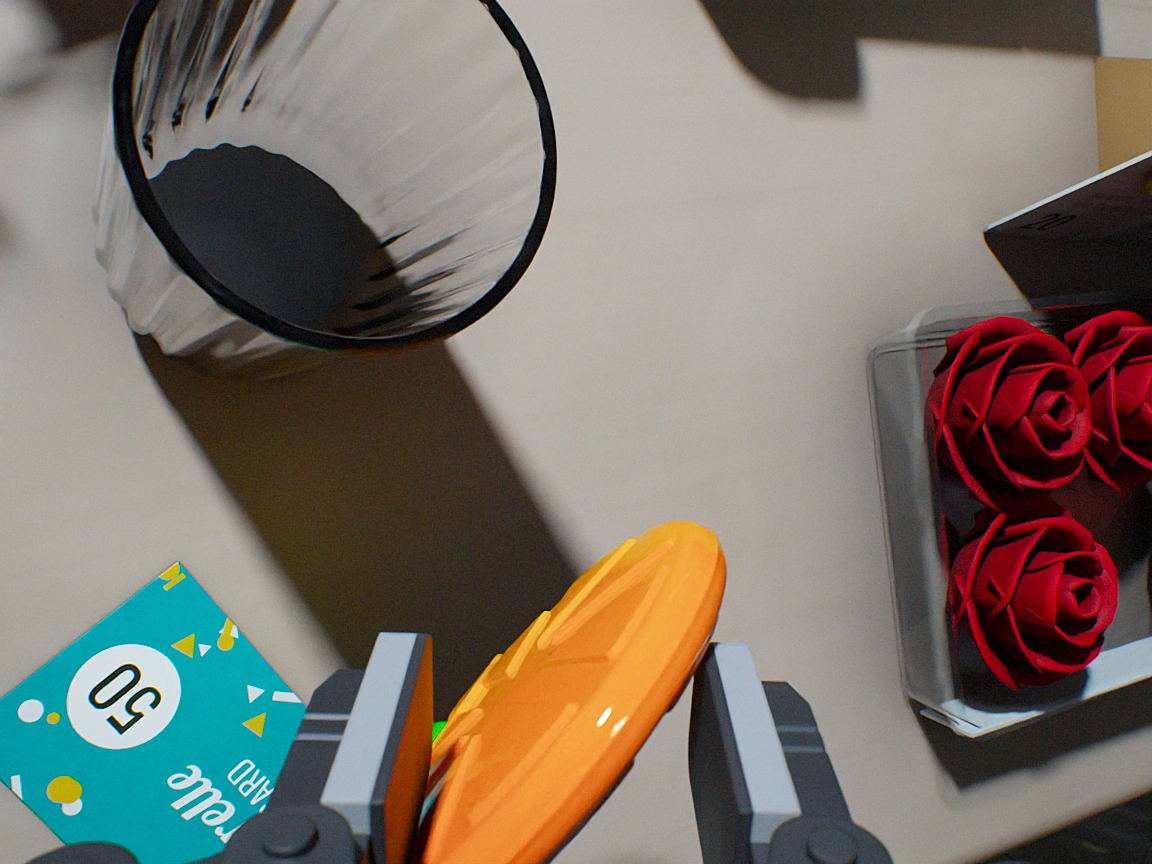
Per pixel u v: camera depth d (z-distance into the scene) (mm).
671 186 295
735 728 121
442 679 259
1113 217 355
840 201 325
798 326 316
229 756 234
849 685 322
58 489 220
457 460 262
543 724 124
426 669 137
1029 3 369
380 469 253
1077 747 372
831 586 319
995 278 358
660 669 123
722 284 303
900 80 339
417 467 257
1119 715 383
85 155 224
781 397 312
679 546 143
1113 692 382
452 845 121
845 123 327
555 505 275
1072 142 379
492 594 266
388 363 255
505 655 179
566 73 280
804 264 318
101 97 226
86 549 222
